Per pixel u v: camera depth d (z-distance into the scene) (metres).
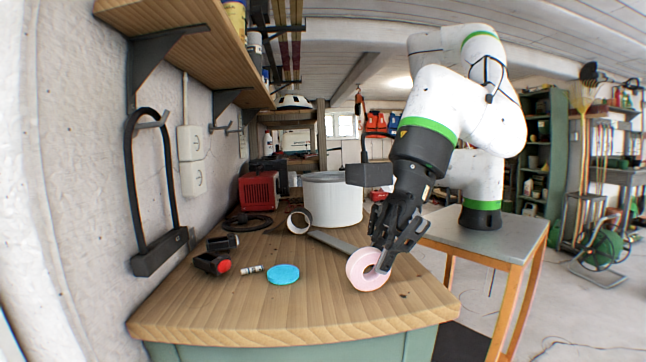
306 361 0.327
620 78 1.738
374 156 4.846
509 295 0.498
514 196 2.802
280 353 0.321
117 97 0.301
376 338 0.332
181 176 0.522
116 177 0.305
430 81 0.366
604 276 1.291
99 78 0.258
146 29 0.295
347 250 0.502
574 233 1.695
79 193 0.231
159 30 0.308
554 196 1.986
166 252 0.352
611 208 1.622
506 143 0.359
